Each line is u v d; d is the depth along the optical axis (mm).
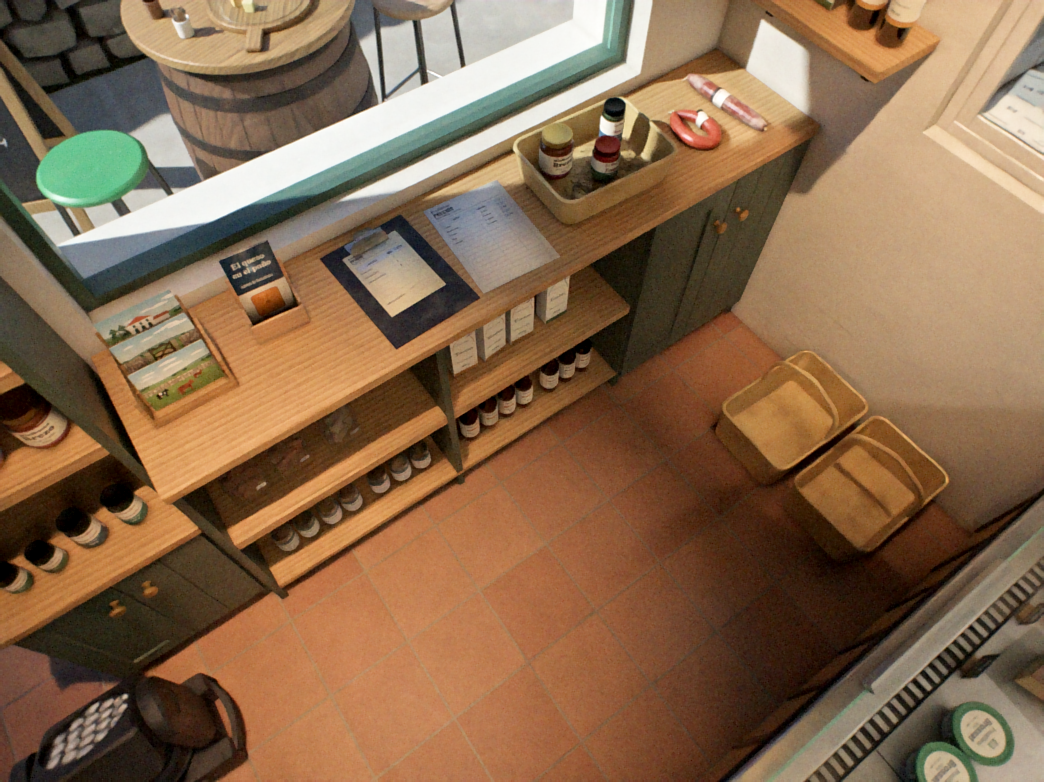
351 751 1925
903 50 1524
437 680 2015
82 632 1655
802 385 2476
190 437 1438
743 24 1958
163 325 1403
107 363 1525
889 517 2254
